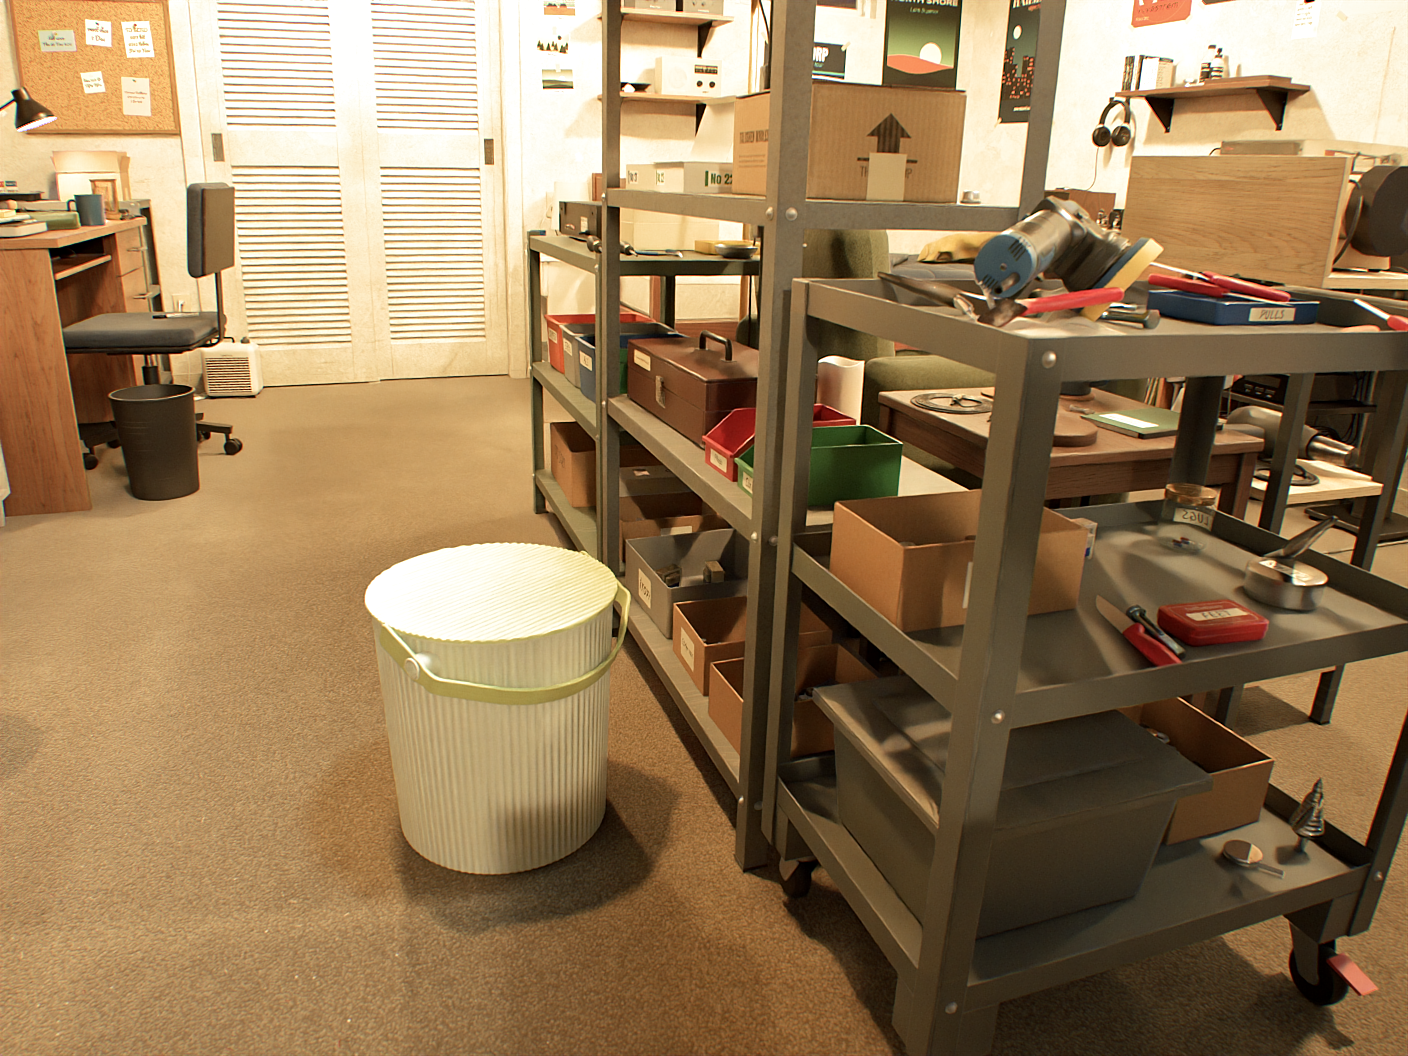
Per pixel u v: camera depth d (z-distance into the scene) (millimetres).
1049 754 1033
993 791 825
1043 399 712
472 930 1233
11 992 1096
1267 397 2901
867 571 1017
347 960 1176
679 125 4467
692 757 1625
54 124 3676
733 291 3809
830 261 1917
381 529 2617
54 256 2945
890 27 4630
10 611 2068
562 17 4159
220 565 2349
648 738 1677
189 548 2449
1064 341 702
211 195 2911
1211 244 1605
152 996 1106
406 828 1385
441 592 1332
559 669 1261
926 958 899
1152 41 3717
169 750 1591
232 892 1279
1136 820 1007
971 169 4908
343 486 2965
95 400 3377
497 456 3320
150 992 1111
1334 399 2903
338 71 3975
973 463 1512
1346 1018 1111
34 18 3543
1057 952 987
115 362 3360
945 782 845
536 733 1273
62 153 3517
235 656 1911
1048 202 923
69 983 1116
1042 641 964
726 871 1356
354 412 3879
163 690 1775
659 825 1450
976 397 1712
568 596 1331
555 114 4280
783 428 1158
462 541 2548
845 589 1006
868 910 1014
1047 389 710
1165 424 1530
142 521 2628
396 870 1336
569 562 1447
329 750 1610
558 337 2479
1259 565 1086
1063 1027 1104
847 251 1884
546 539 2578
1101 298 896
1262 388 2915
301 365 4299
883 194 1172
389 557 2429
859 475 1290
